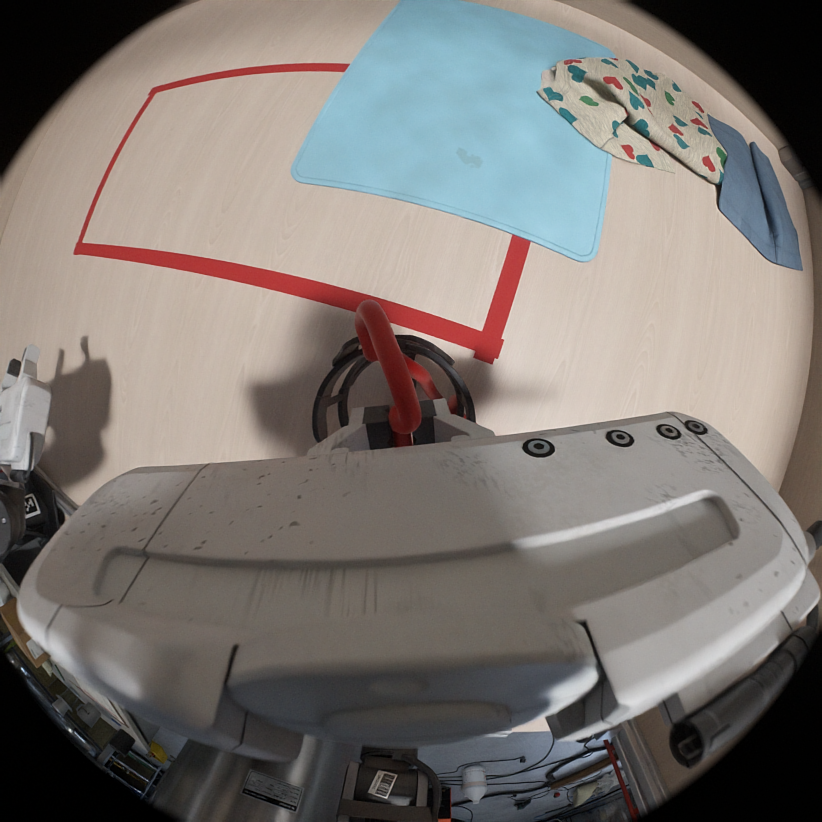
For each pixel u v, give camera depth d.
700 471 0.061
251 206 0.268
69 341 0.301
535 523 0.059
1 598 0.386
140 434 0.310
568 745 1.291
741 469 0.056
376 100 0.242
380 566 0.057
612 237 0.253
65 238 0.280
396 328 0.279
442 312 0.275
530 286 0.266
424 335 0.278
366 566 0.057
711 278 0.247
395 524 0.063
